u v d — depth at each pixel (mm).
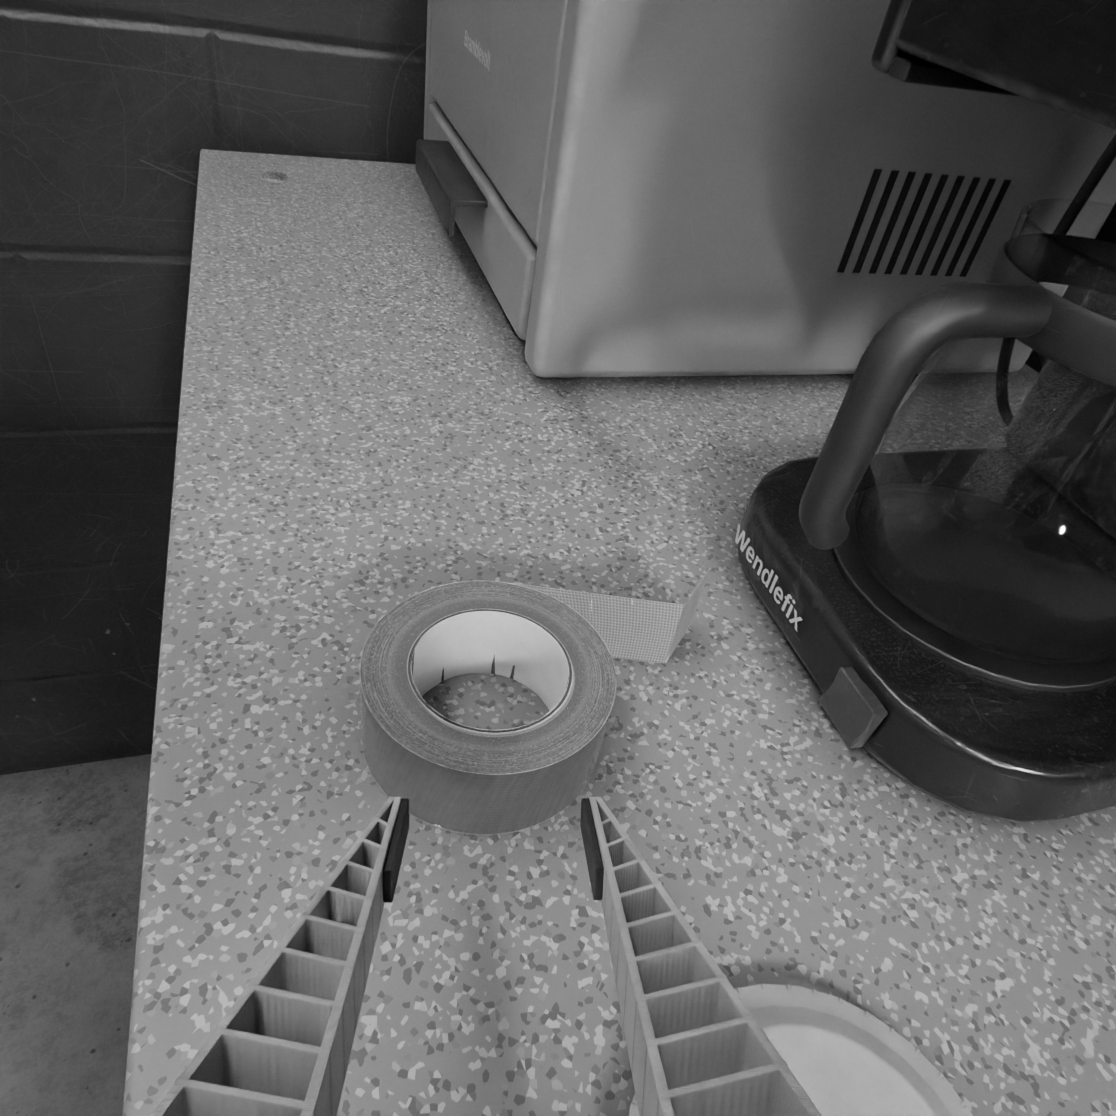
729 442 486
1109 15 206
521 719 306
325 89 762
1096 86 211
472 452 437
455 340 533
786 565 347
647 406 504
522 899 253
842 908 267
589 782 290
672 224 451
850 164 458
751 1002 232
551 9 407
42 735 1196
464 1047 220
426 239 660
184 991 220
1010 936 268
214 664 304
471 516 395
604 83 393
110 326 846
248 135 769
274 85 748
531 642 303
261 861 250
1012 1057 239
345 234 642
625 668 334
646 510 420
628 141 414
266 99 754
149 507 999
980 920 271
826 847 284
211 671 302
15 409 874
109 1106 938
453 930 243
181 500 372
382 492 399
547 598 308
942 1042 239
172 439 948
